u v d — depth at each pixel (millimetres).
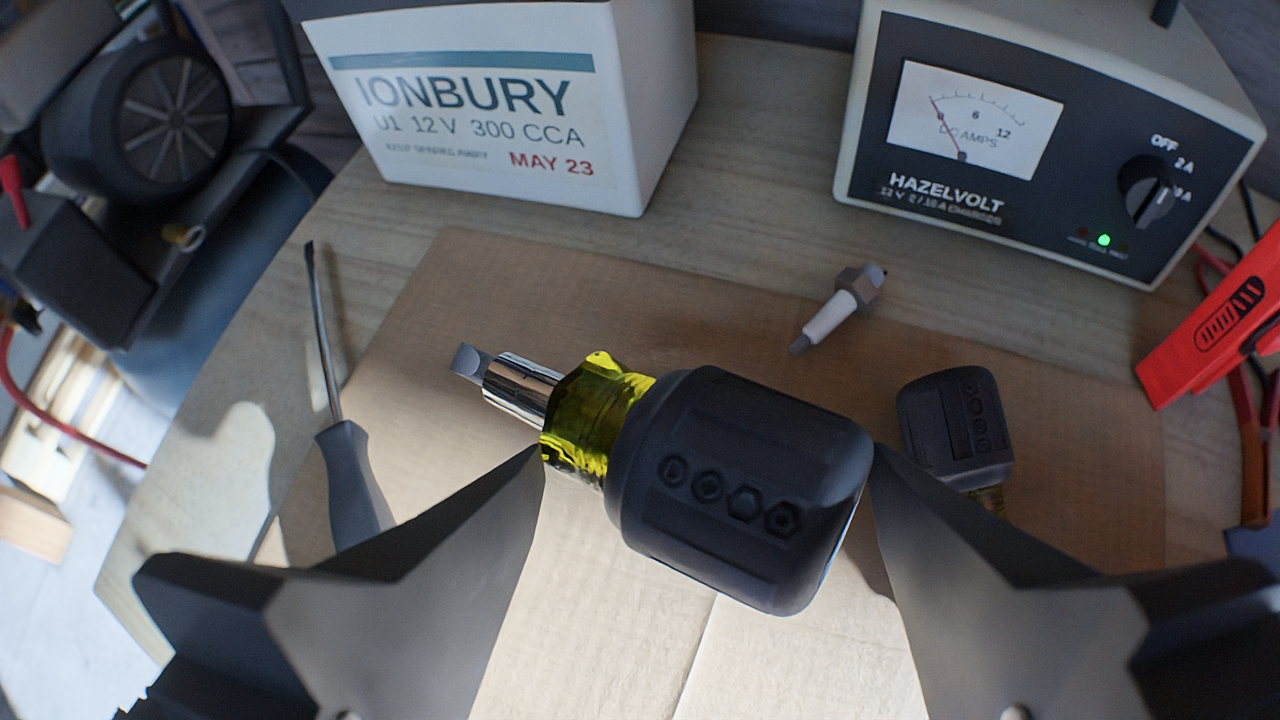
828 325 255
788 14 412
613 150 279
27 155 2201
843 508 94
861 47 219
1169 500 194
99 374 1578
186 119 402
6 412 1152
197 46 400
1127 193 193
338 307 320
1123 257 235
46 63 318
